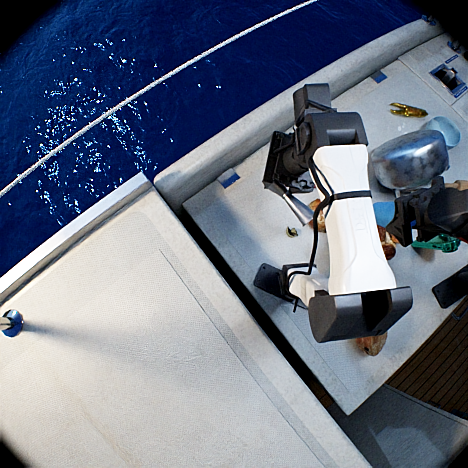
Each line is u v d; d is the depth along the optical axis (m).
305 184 0.519
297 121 0.415
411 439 0.861
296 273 0.522
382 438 0.978
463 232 0.338
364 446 1.010
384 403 1.172
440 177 0.457
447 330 1.590
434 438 0.781
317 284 0.443
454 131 0.798
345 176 0.310
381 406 1.168
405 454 0.817
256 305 0.925
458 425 0.744
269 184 0.543
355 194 0.303
